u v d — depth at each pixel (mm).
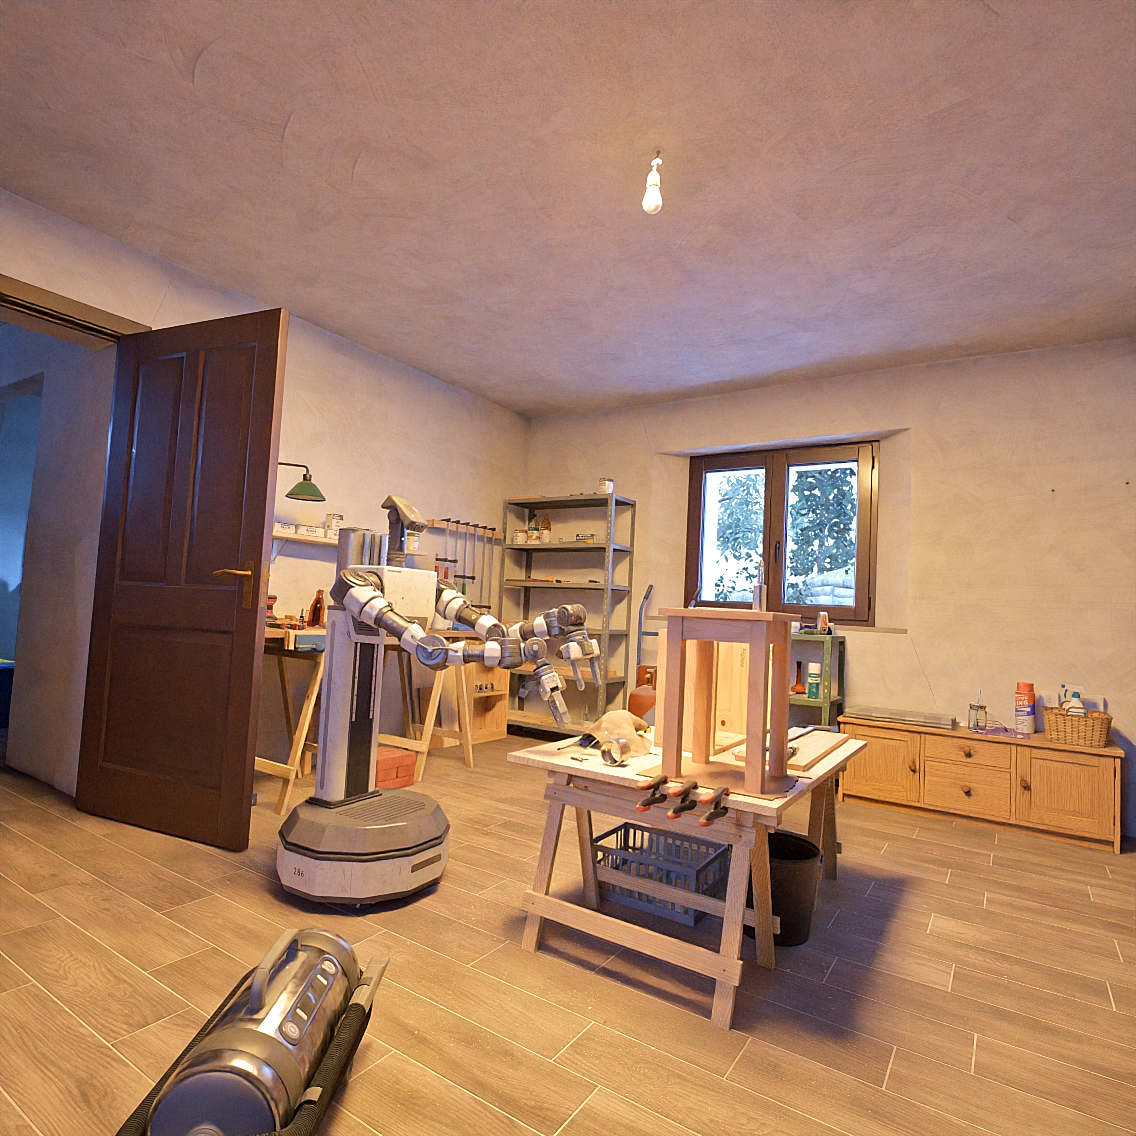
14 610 5381
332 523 3761
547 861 1932
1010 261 2767
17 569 5393
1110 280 2879
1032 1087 1415
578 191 2454
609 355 3973
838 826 3175
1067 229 2525
